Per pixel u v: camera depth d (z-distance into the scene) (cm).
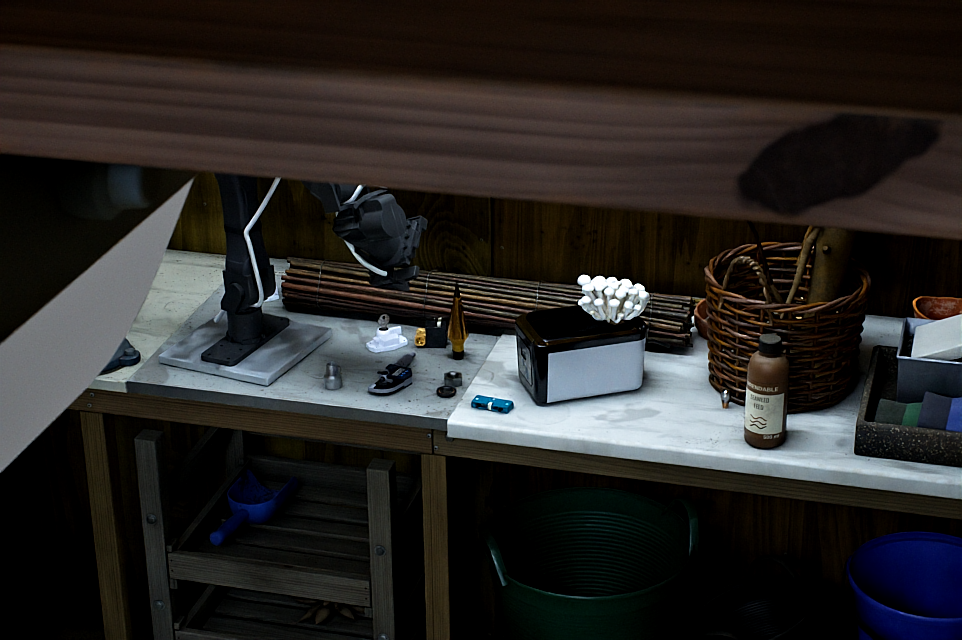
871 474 308.0
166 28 41.8
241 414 338.5
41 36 41.4
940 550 350.5
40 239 45.8
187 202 391.1
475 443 328.2
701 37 40.8
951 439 307.0
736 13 42.4
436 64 39.3
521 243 374.9
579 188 38.6
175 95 40.1
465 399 332.0
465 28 41.6
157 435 350.5
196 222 392.4
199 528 368.2
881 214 37.1
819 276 326.4
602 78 38.4
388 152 39.4
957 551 349.1
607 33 41.2
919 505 310.7
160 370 344.8
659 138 37.7
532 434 321.6
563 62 39.3
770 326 318.8
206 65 39.8
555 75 38.6
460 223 376.6
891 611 328.5
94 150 41.2
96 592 439.4
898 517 377.4
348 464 406.7
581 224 369.8
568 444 320.5
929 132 36.2
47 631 439.1
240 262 340.4
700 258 366.1
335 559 364.0
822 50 39.9
